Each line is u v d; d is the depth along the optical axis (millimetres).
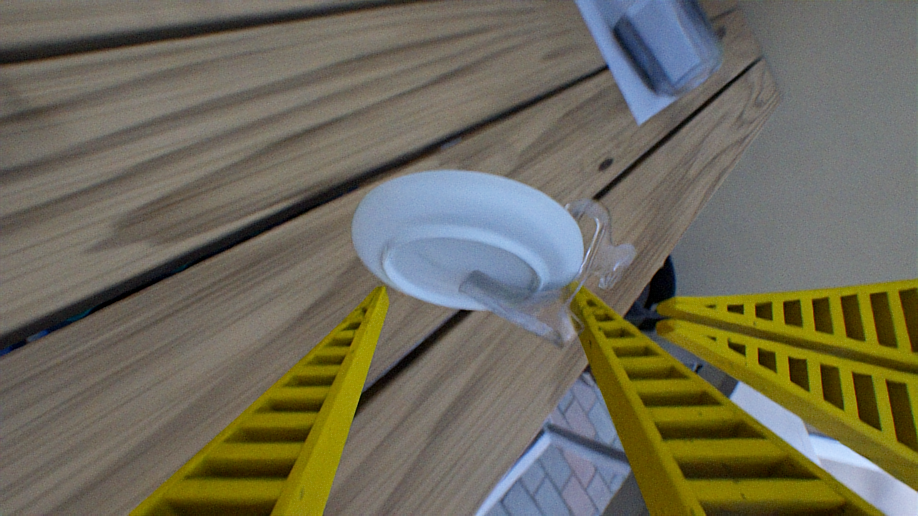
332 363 103
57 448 111
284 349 149
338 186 179
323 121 177
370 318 116
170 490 68
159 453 123
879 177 591
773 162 684
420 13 224
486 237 85
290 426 80
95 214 126
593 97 307
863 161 595
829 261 702
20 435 108
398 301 179
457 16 240
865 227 637
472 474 182
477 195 77
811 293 101
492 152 233
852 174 613
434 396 179
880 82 538
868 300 99
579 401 1366
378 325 123
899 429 89
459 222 83
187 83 149
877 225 624
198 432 129
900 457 85
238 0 167
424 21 224
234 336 141
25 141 121
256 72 165
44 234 119
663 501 64
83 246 123
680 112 391
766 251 775
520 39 271
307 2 185
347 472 152
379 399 165
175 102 146
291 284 155
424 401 176
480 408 191
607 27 343
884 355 93
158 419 125
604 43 334
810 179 657
